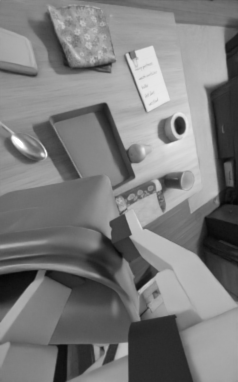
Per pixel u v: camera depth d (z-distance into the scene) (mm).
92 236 52
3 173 300
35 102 309
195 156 592
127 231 51
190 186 476
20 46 269
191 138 564
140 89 419
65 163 356
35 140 307
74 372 951
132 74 405
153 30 417
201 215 1913
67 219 77
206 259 2079
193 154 584
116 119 403
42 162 331
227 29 1606
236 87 1399
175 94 492
